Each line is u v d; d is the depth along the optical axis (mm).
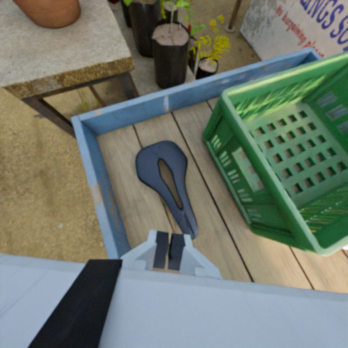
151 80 635
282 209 212
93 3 369
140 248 80
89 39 332
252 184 269
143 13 514
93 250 971
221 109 262
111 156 379
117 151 384
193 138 409
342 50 1013
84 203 1056
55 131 1201
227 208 359
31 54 309
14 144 1148
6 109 1232
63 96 1304
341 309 54
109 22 353
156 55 491
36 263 51
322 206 305
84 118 323
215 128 322
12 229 978
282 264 330
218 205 359
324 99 412
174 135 409
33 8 293
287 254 337
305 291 61
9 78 288
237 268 322
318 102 468
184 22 1699
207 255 326
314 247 185
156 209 347
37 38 323
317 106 433
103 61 318
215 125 306
